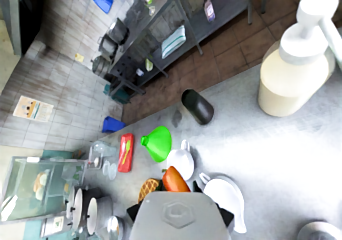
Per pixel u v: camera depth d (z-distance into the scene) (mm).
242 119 303
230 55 1237
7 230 985
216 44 1400
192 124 406
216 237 81
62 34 1613
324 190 175
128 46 1324
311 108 215
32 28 1393
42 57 1644
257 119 280
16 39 1031
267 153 250
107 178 733
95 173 893
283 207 209
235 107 323
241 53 1157
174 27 1677
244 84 321
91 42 1783
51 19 1414
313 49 116
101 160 848
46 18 1392
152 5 1158
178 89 1652
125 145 647
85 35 1673
